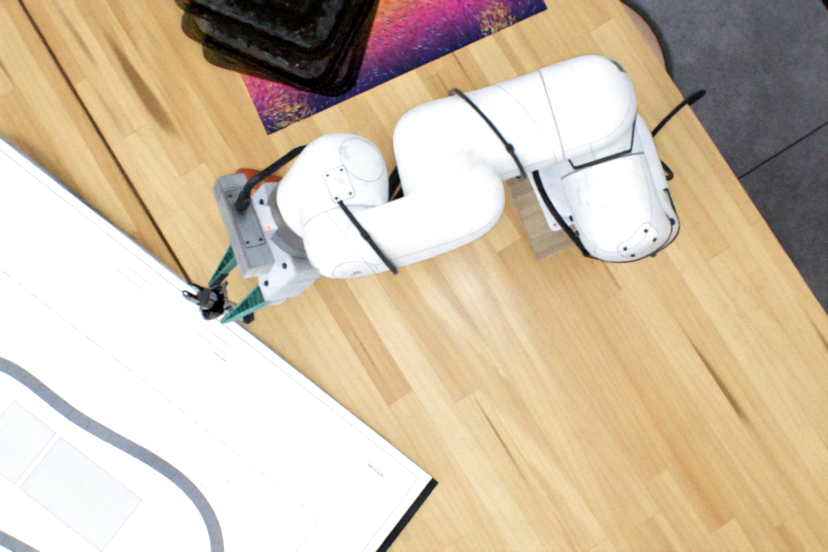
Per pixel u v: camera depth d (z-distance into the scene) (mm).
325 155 679
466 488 1175
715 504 1175
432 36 1223
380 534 1164
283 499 1163
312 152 687
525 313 1194
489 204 655
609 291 1197
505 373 1188
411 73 1220
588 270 1200
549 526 1172
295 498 1164
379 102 1217
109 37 1223
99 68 1219
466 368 1188
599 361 1190
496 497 1174
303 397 1172
